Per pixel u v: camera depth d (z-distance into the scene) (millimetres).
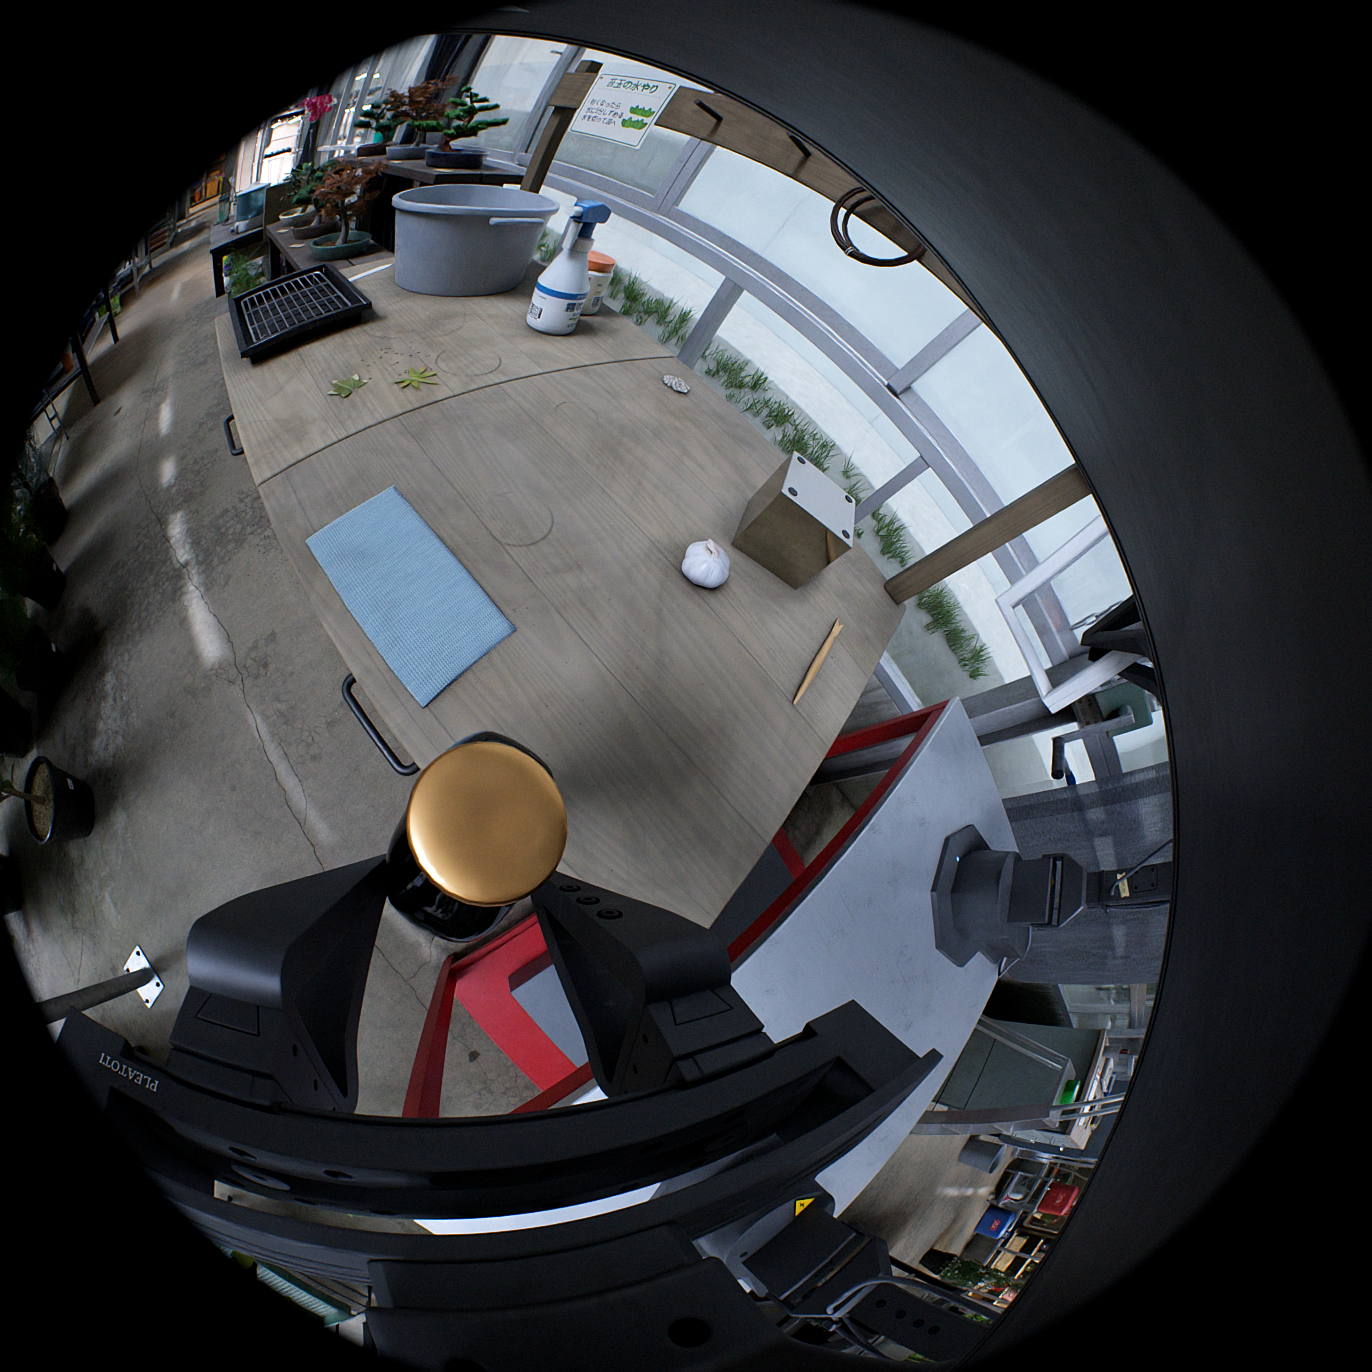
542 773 76
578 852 290
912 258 233
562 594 344
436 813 62
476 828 65
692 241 563
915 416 646
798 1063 54
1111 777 575
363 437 282
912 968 406
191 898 454
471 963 710
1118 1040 1106
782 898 394
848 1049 57
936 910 443
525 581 331
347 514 260
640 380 494
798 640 466
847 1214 892
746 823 364
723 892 334
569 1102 217
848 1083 52
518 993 645
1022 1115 654
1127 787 547
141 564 479
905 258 236
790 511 395
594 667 340
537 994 661
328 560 246
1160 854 556
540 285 367
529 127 334
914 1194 1057
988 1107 975
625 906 91
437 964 767
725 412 561
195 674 597
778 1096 50
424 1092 267
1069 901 339
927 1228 976
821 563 441
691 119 180
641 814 322
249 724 676
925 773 511
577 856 289
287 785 703
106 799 324
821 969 349
